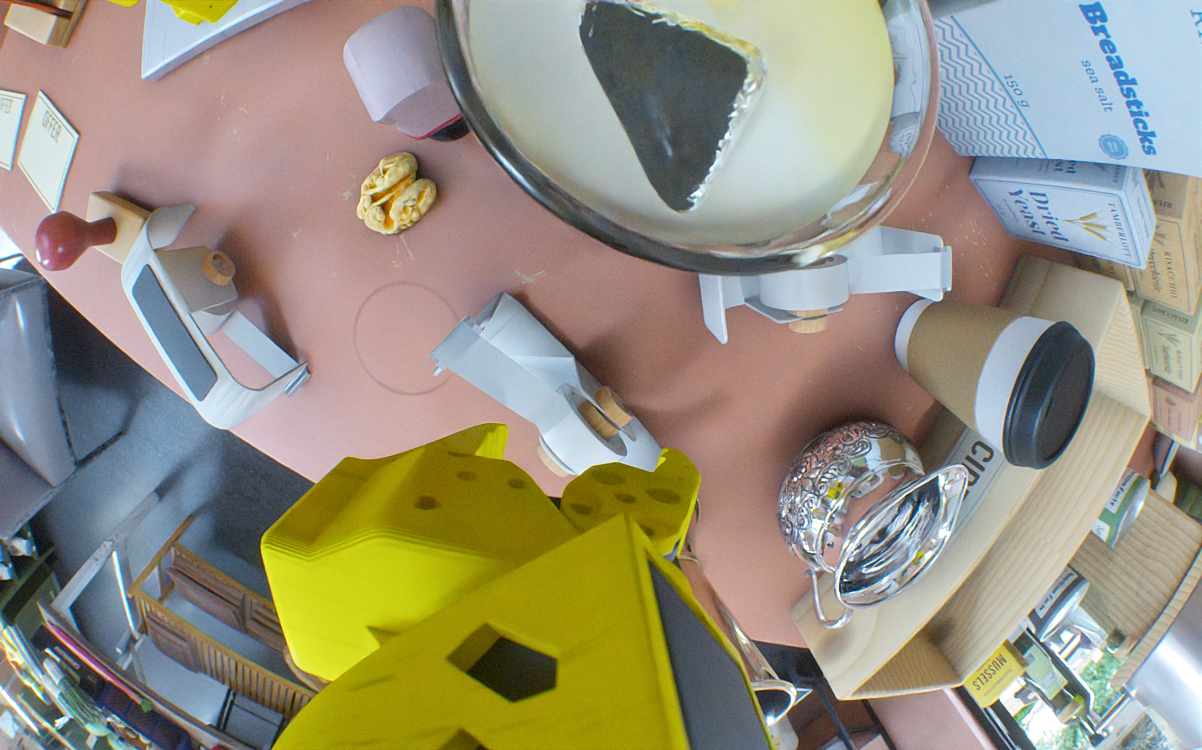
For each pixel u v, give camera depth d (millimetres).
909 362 208
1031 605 240
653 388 214
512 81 52
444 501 61
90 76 109
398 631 55
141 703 551
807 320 170
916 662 268
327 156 161
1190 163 56
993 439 150
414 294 186
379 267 180
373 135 162
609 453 167
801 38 53
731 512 245
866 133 59
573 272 193
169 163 144
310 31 140
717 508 242
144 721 547
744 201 61
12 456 552
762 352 216
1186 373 164
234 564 1302
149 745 589
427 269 184
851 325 218
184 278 130
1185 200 98
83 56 102
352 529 54
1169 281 138
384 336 190
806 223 62
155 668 1520
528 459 218
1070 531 237
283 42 139
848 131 59
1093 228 135
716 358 213
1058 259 227
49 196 122
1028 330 136
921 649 292
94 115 120
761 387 222
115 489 1131
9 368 510
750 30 53
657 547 64
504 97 53
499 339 195
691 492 81
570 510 69
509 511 62
